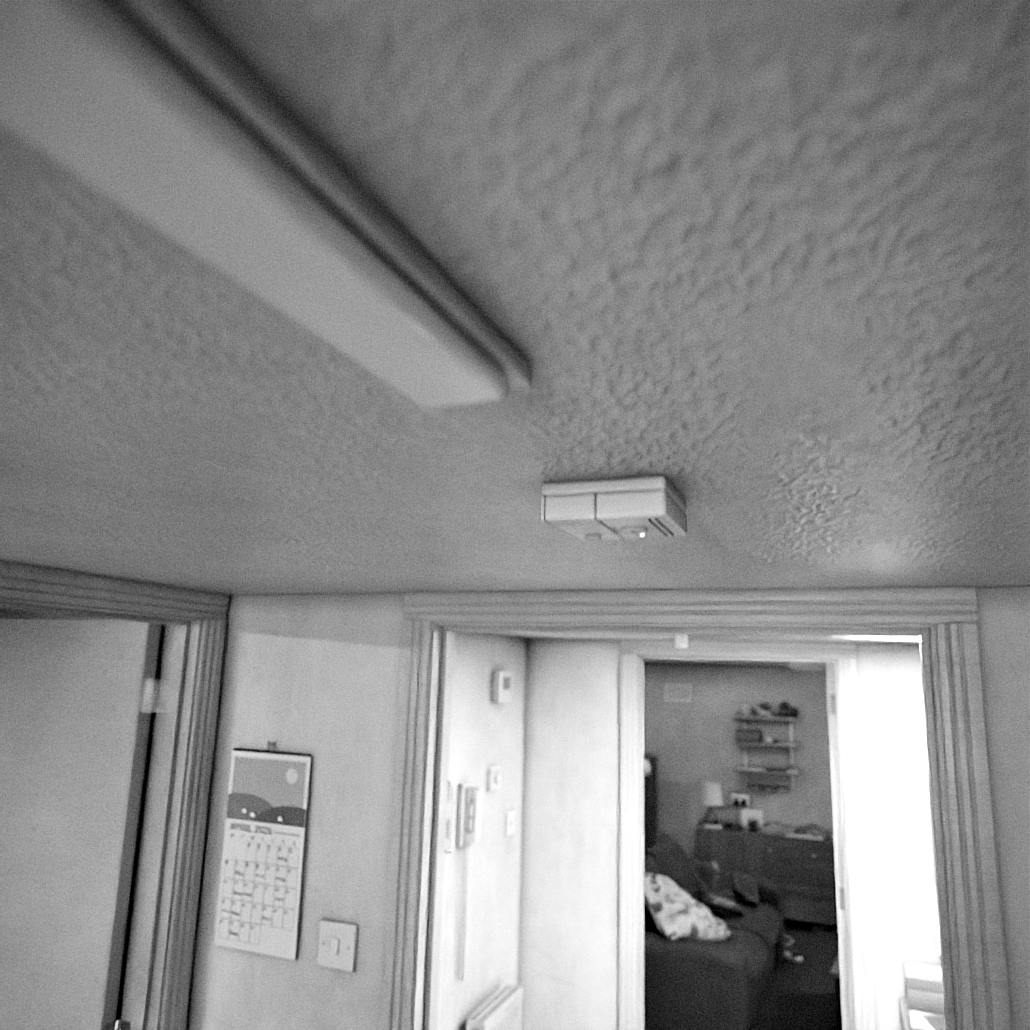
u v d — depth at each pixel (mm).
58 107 200
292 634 1779
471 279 337
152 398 501
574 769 3285
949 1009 1229
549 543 998
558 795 3290
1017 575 1141
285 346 413
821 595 1361
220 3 201
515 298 353
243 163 224
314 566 1295
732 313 360
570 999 3119
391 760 1627
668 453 585
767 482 660
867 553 995
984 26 200
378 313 309
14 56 183
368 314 310
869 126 237
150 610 1644
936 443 541
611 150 252
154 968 1654
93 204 291
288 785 1696
